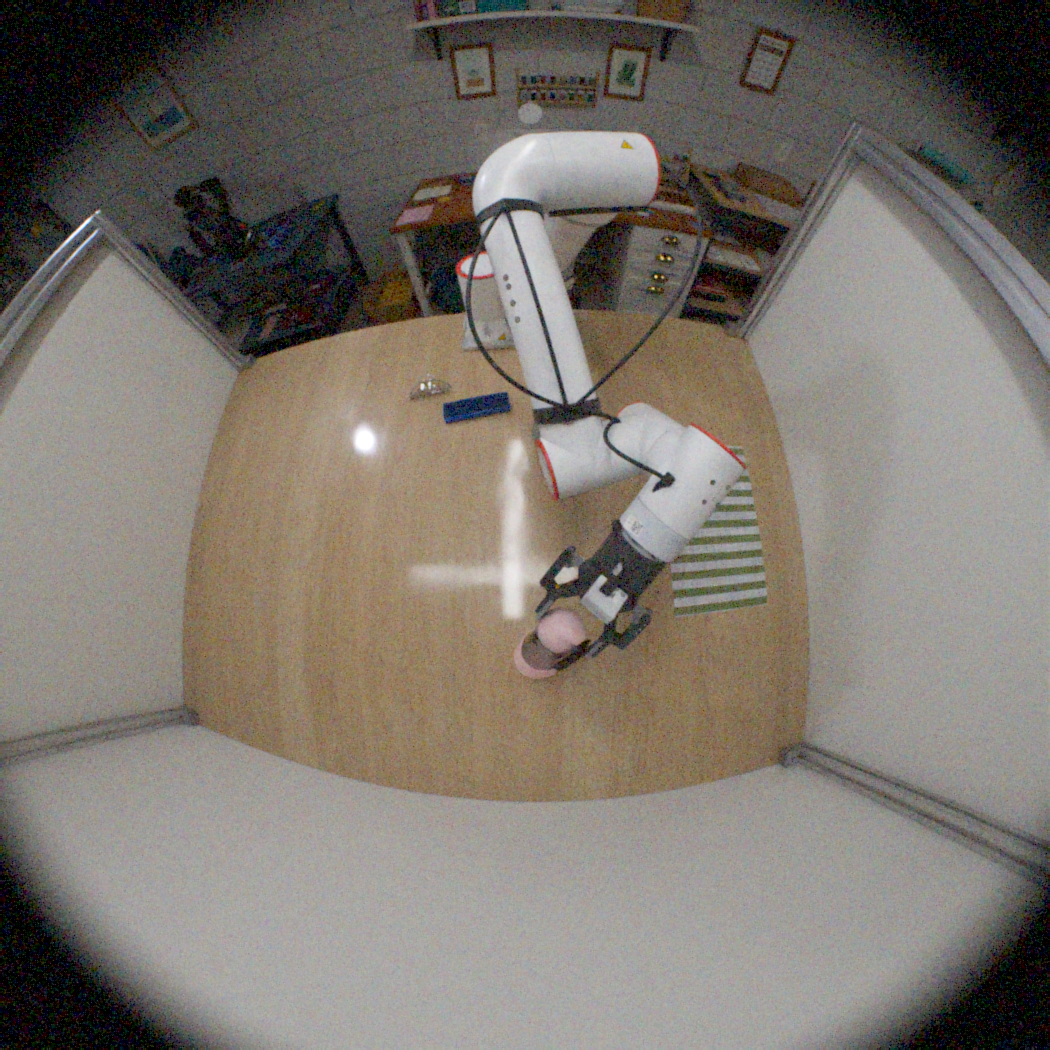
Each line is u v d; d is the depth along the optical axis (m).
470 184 1.217
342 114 0.802
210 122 0.603
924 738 0.282
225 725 0.604
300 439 0.786
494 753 0.617
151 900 0.125
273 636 0.668
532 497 0.737
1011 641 0.183
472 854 0.392
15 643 0.212
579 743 0.621
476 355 0.828
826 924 0.154
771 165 0.997
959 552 0.275
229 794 0.373
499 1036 0.106
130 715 0.426
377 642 0.670
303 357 0.858
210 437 0.787
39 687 0.239
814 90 0.567
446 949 0.195
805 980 0.109
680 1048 0.086
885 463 0.427
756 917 0.197
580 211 0.334
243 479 0.765
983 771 0.176
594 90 0.810
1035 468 0.160
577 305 1.824
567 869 0.358
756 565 0.696
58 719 0.258
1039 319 0.118
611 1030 0.108
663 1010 0.119
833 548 0.591
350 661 0.659
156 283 0.426
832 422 0.564
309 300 1.420
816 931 0.151
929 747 0.268
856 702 0.459
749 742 0.604
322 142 0.913
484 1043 0.099
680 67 0.646
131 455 0.493
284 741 0.606
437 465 0.757
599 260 1.976
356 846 0.357
